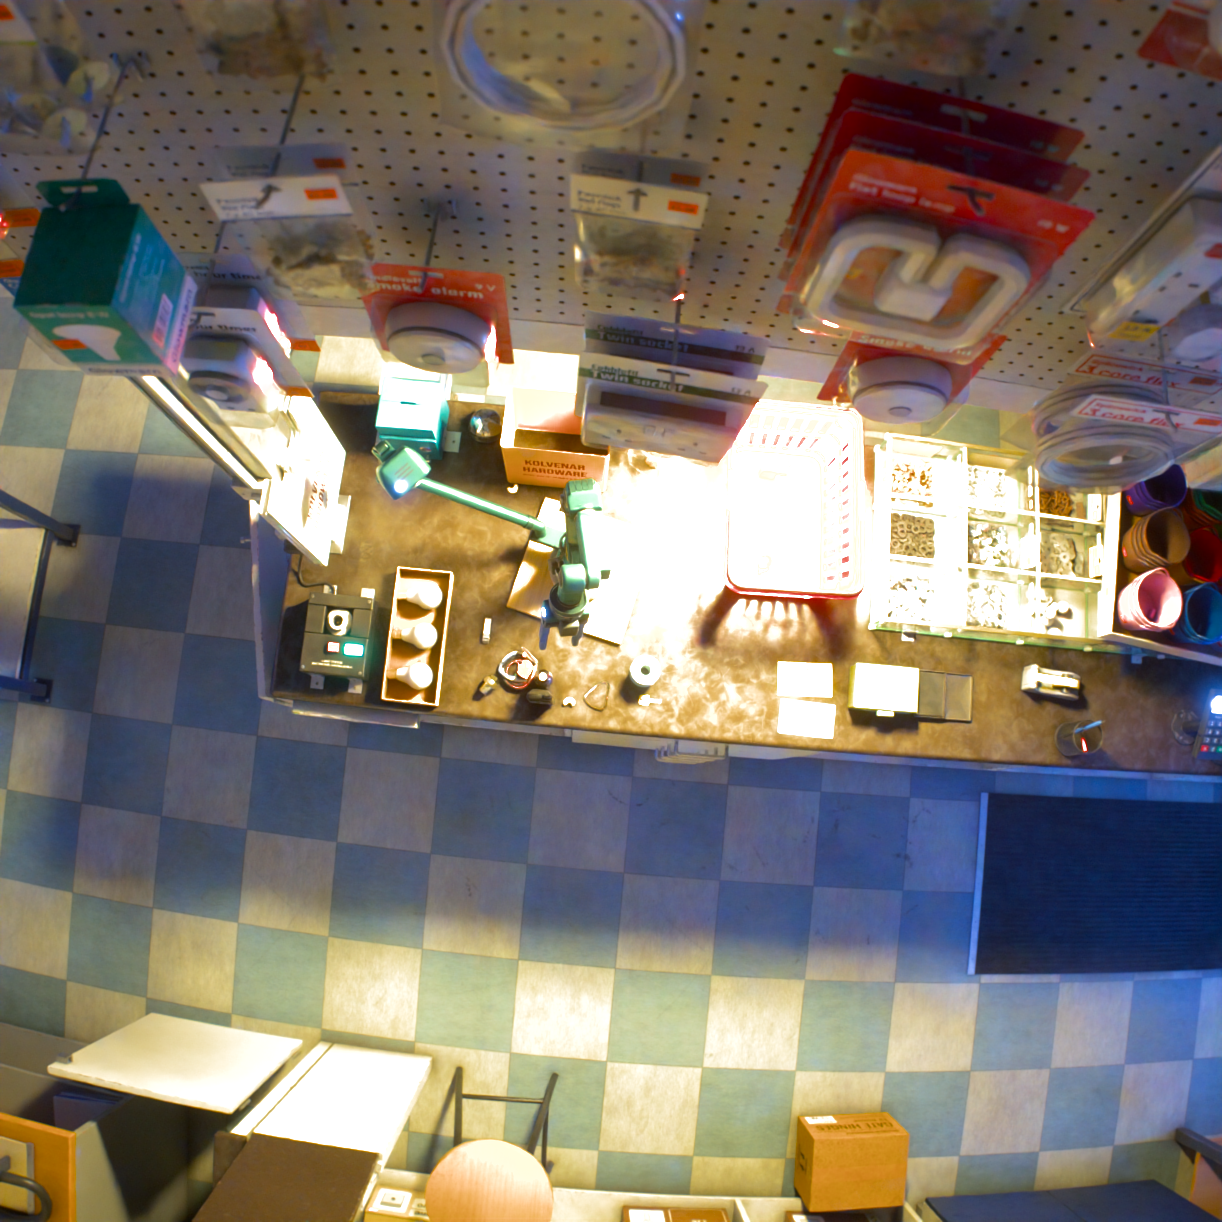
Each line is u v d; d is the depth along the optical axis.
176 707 2.934
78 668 2.935
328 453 1.941
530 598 2.176
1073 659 2.240
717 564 2.230
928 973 2.919
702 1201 2.660
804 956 2.910
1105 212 0.714
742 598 2.219
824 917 2.935
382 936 2.849
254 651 2.982
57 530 2.899
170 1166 2.523
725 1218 2.581
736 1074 2.832
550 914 2.892
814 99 0.640
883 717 2.188
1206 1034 2.919
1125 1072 2.884
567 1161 2.752
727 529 2.012
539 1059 2.809
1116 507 2.140
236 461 1.592
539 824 2.940
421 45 0.612
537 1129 2.388
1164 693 2.239
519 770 2.966
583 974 2.865
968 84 0.598
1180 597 2.010
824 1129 2.683
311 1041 2.774
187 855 2.853
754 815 2.981
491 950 2.862
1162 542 2.104
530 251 0.893
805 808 2.994
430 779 2.945
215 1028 2.631
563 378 3.202
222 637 2.984
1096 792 3.054
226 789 2.899
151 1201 2.362
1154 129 0.602
